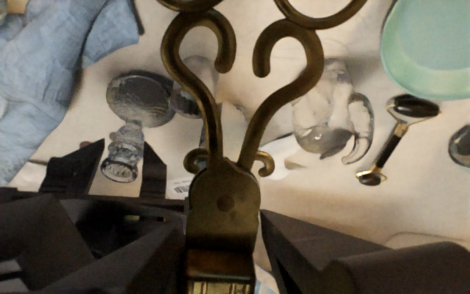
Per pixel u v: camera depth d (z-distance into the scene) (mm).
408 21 334
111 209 269
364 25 345
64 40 324
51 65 336
